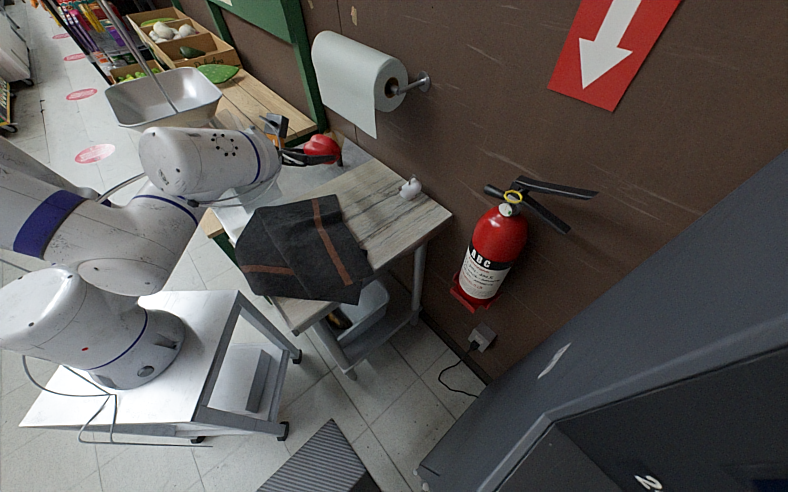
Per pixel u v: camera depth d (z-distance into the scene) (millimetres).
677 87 324
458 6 465
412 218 761
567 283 605
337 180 862
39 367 1345
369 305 1264
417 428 1179
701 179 350
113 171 2279
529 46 417
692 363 153
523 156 522
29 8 5501
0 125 2534
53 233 351
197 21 1730
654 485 217
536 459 275
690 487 194
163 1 2162
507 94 482
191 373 681
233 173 464
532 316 759
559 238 558
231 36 1401
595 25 346
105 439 1166
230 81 1299
